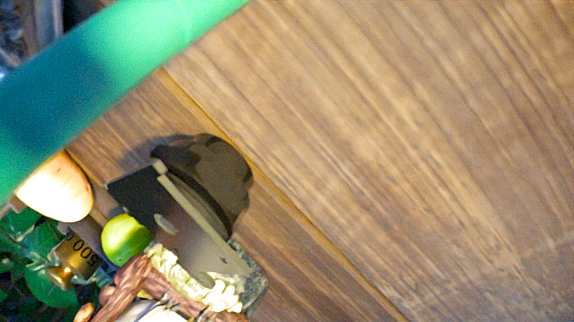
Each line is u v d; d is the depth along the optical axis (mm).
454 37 84
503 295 129
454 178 109
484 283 131
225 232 142
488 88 87
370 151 120
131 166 223
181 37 73
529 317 129
